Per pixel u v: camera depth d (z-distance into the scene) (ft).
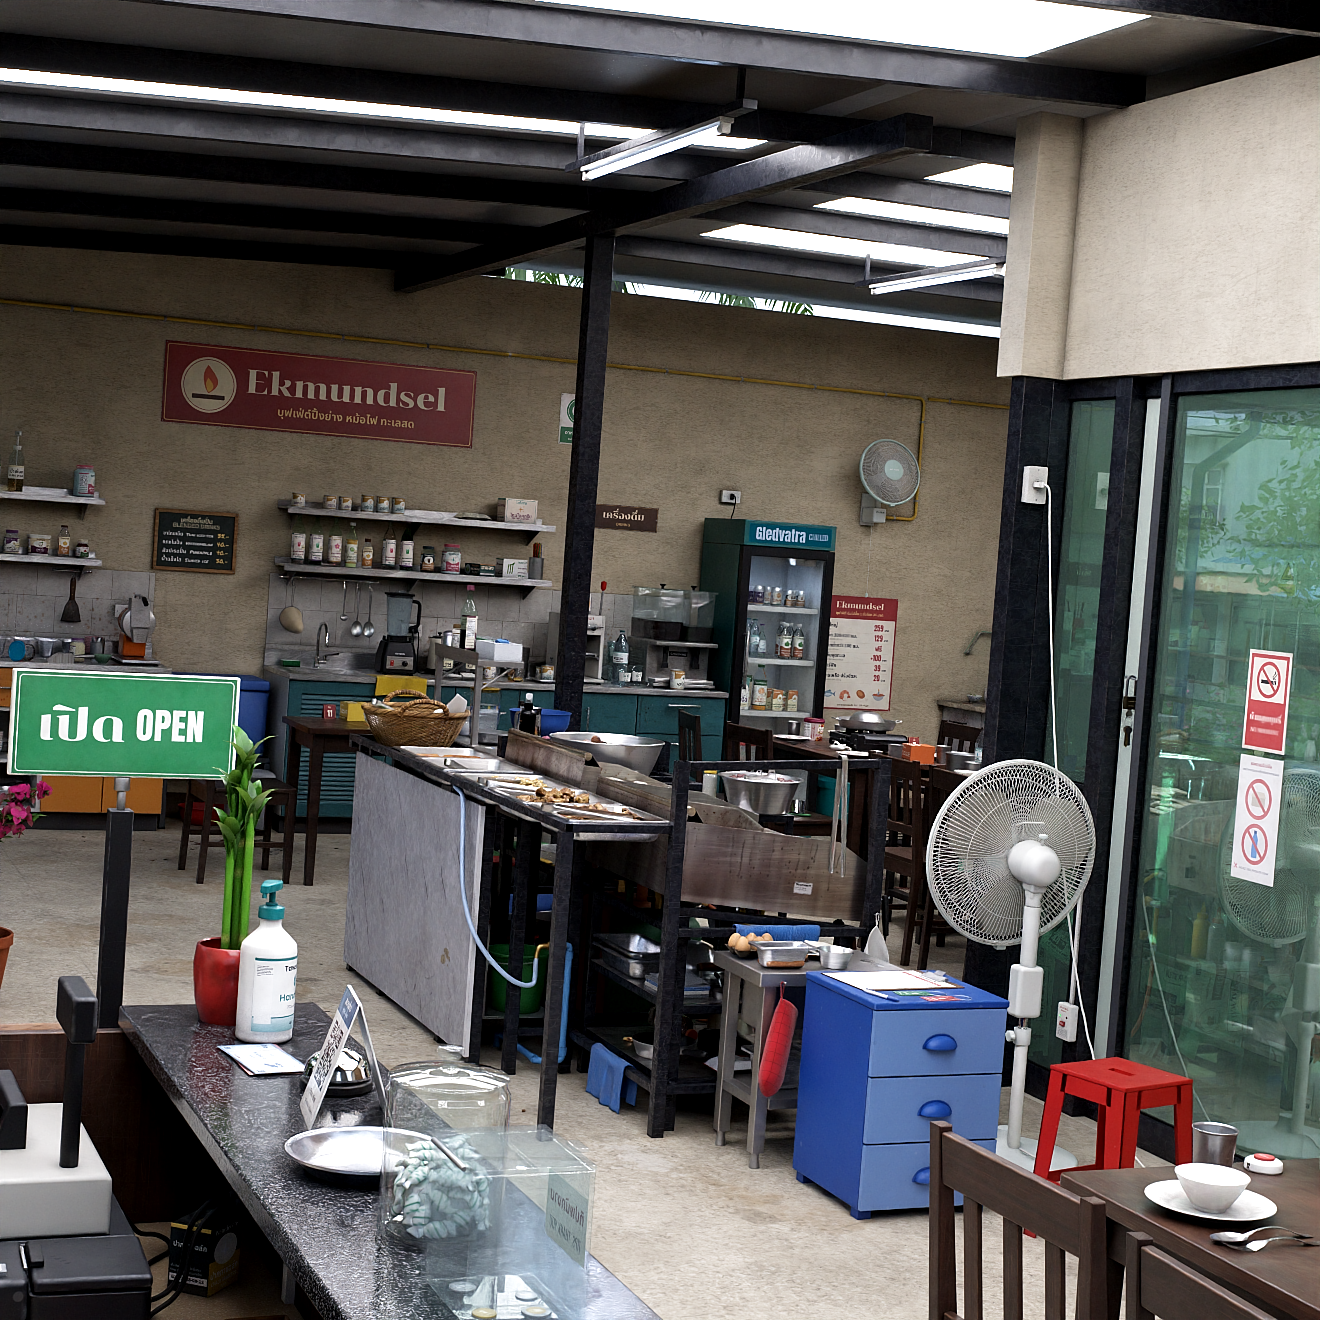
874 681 45.778
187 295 39.720
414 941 24.953
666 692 41.671
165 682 10.010
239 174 29.768
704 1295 16.623
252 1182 7.261
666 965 20.829
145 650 39.858
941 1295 10.896
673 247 37.583
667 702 41.766
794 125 25.293
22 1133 8.694
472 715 29.256
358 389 41.062
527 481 42.501
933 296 42.741
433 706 27.689
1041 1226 10.060
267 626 40.731
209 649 40.359
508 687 40.434
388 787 26.214
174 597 40.040
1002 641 23.599
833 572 42.796
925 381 45.719
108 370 39.280
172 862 35.163
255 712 39.278
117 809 9.982
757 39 20.983
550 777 24.451
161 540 39.837
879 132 23.684
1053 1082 18.608
